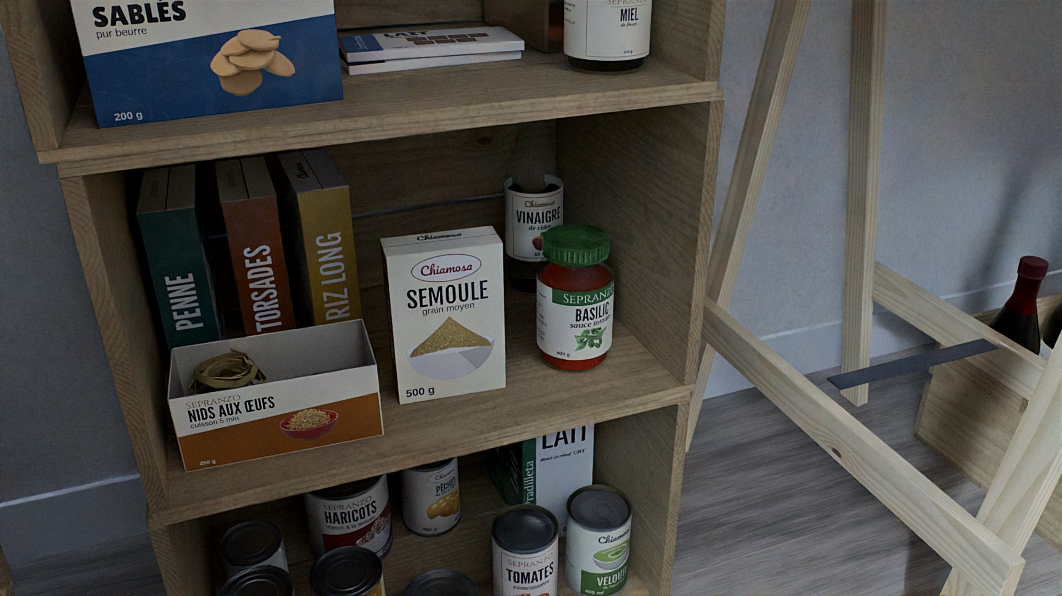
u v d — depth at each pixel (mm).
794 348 1374
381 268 1011
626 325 930
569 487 1033
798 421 961
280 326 841
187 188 798
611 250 932
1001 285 1503
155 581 1012
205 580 903
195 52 579
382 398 816
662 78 698
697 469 1198
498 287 780
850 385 942
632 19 683
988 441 1129
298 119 594
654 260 843
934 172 1331
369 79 701
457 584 953
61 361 957
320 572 876
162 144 561
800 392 948
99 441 1016
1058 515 1043
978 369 1125
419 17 899
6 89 820
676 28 712
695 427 1285
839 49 1162
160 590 1000
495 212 1036
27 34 504
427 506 1045
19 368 943
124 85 570
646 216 842
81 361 966
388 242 761
